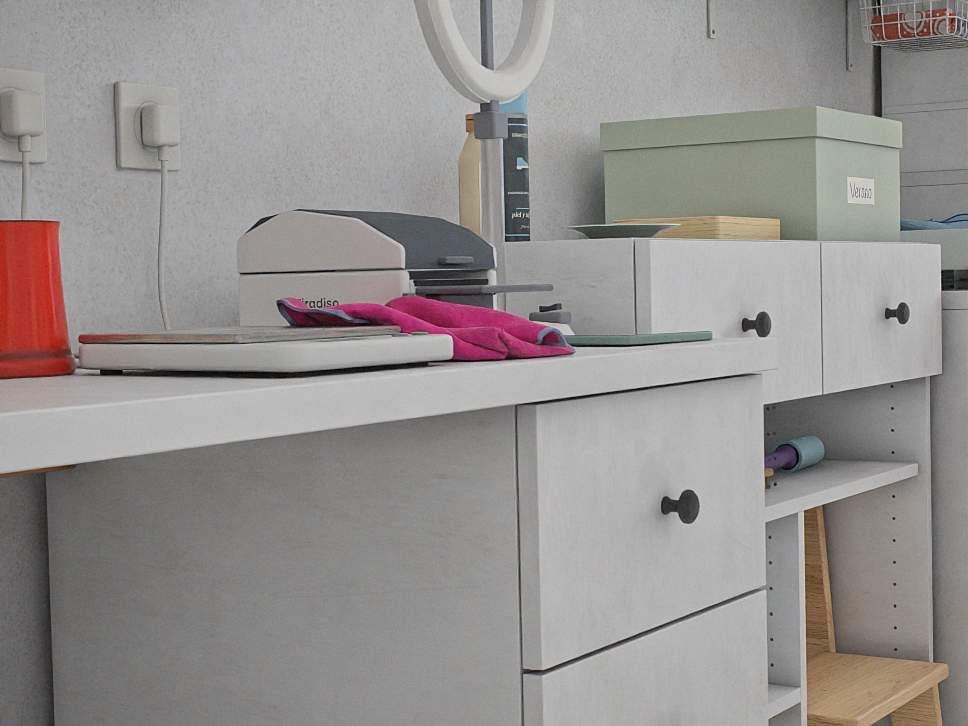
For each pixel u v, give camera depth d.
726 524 1.610
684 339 1.595
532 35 1.773
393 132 2.110
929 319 2.485
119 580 1.570
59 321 1.248
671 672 1.518
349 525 1.427
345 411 1.104
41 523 1.643
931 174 3.385
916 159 3.404
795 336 2.084
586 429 1.392
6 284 1.220
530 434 1.332
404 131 2.129
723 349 1.566
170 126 1.738
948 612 2.568
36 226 1.231
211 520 1.507
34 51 1.634
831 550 2.621
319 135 1.990
